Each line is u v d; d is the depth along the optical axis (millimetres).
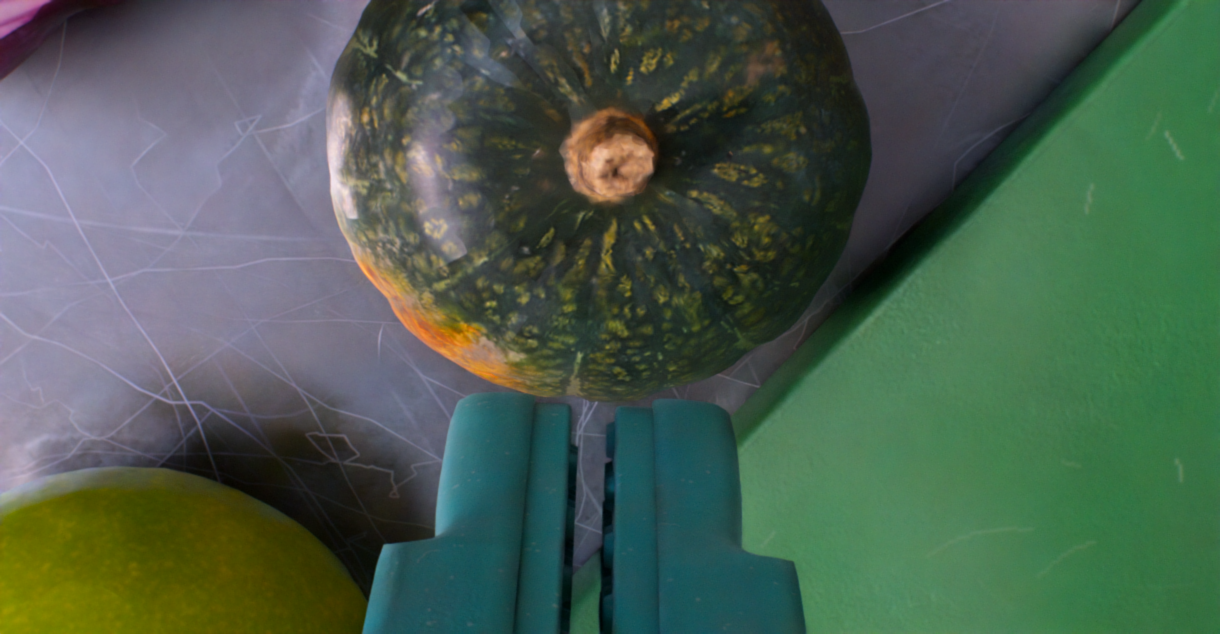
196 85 268
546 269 225
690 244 226
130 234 273
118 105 268
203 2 265
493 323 229
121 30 266
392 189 227
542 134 222
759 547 271
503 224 223
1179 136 257
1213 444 269
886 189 274
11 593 231
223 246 274
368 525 285
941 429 267
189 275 275
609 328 228
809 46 227
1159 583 274
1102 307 263
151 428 280
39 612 229
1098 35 269
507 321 228
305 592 245
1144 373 266
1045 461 269
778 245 228
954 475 269
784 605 132
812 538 271
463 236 223
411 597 130
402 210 226
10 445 281
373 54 229
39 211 272
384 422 281
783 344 279
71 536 237
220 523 245
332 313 277
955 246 261
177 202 272
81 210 272
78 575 232
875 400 266
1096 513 271
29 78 267
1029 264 261
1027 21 268
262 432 281
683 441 152
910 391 266
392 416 281
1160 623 275
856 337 264
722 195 225
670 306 228
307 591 246
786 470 268
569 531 145
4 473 282
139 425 280
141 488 247
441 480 150
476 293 226
